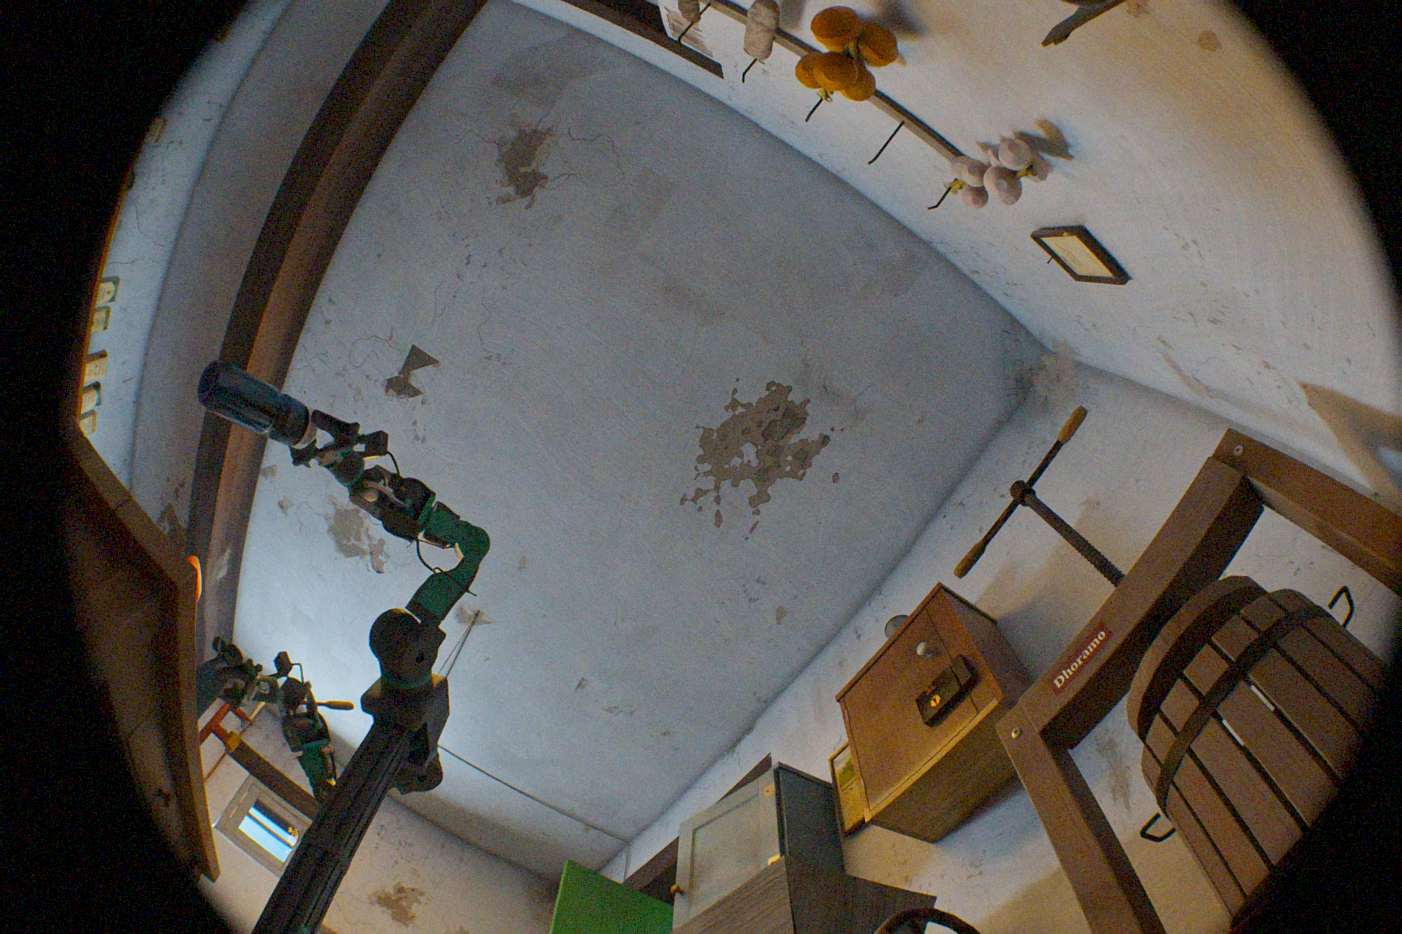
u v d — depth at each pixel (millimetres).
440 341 1913
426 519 958
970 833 1111
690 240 1824
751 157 1747
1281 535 796
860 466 2062
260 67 1482
